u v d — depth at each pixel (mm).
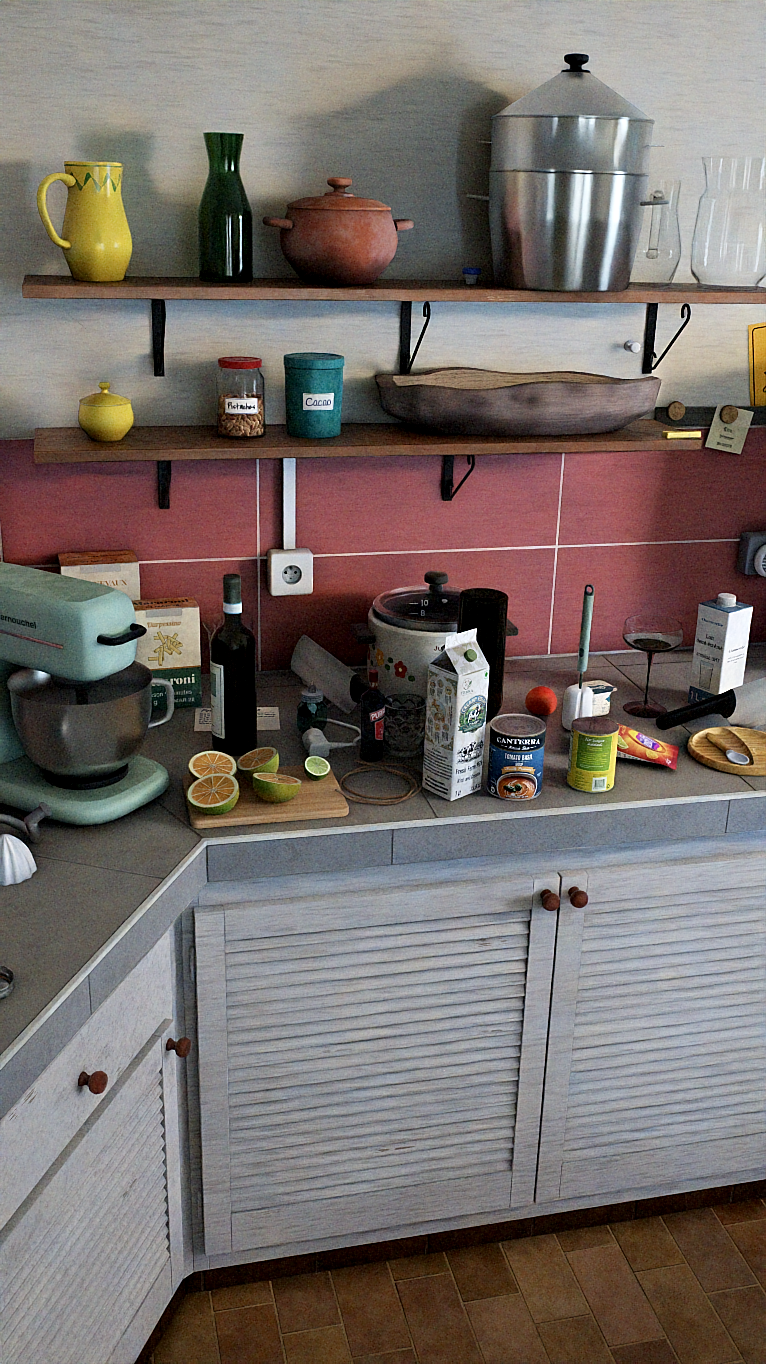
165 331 2305
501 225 2202
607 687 2396
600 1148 2398
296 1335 2235
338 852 1970
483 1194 2360
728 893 2257
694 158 2418
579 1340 2242
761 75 2394
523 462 2538
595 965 2248
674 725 2338
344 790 2081
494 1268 2386
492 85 2289
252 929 2052
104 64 2135
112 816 1935
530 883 2146
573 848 2168
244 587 2494
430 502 2522
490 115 2306
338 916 2081
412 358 2361
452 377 2417
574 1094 2330
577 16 2282
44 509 2354
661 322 2515
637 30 2314
